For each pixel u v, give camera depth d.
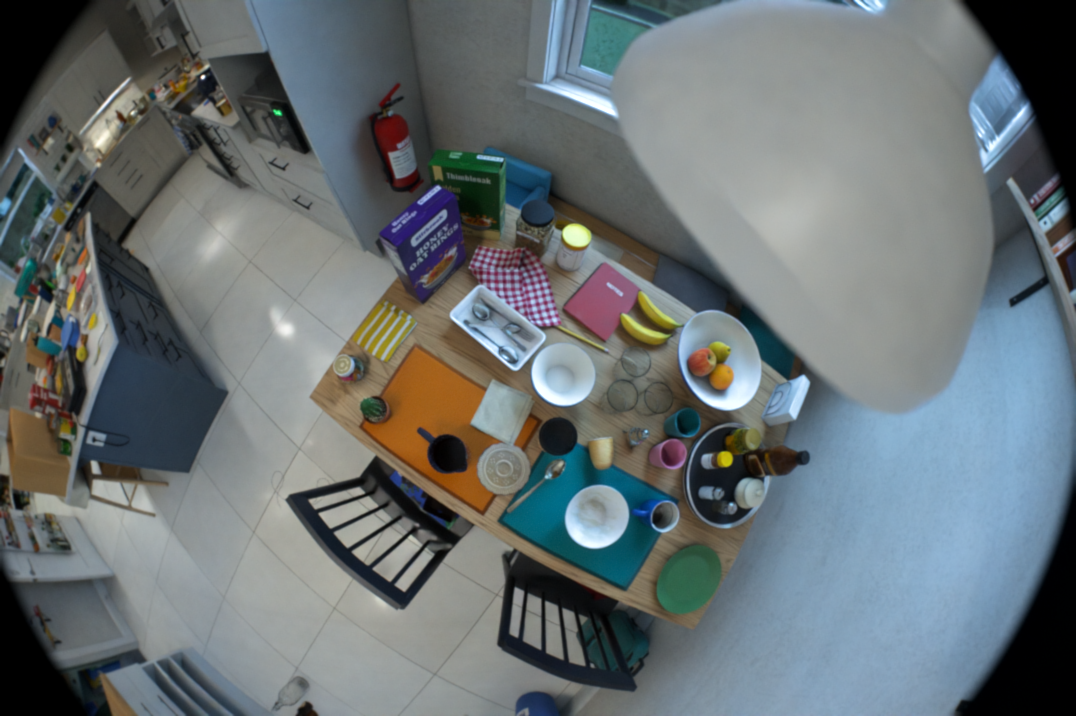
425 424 0.874
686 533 0.820
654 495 0.848
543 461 0.863
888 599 0.351
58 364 0.558
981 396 0.312
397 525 1.453
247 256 1.836
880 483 0.598
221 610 1.146
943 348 0.075
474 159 0.788
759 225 0.100
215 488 1.389
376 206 1.555
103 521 1.091
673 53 0.112
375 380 0.902
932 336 0.074
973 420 0.323
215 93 0.995
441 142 1.548
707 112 0.102
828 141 0.074
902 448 0.566
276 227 1.910
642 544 0.807
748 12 0.082
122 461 0.854
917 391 0.087
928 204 0.057
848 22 0.051
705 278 1.338
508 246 1.046
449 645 1.279
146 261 1.803
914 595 0.282
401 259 0.742
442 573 1.399
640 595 0.764
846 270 0.085
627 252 1.423
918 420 0.539
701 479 0.840
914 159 0.053
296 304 1.750
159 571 1.119
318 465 1.504
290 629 1.197
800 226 0.091
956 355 0.077
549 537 0.806
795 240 0.093
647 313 0.976
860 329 0.089
